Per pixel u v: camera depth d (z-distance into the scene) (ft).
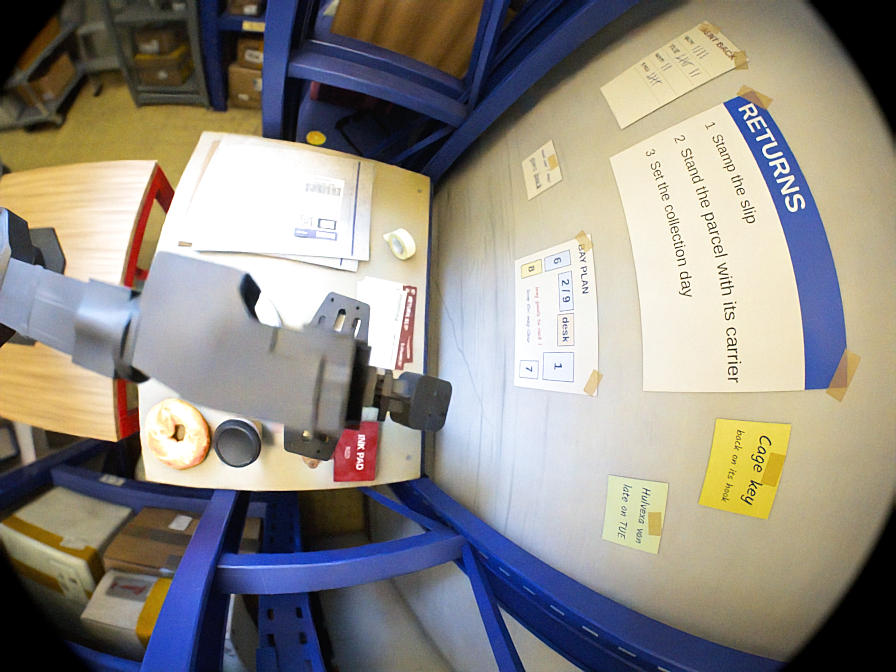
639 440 0.757
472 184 1.905
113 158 2.206
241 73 2.713
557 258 1.187
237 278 0.329
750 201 0.443
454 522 1.095
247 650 0.559
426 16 1.020
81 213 0.631
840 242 0.199
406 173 1.787
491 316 1.605
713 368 0.567
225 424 0.863
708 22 0.326
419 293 1.732
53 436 1.220
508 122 1.544
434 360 2.189
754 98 0.323
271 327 0.345
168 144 2.792
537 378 1.237
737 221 0.494
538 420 1.201
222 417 1.101
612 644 0.387
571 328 1.095
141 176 0.833
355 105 2.401
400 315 1.637
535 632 0.543
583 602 0.498
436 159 1.696
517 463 1.272
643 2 0.526
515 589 0.817
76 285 0.211
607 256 0.957
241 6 1.546
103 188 0.702
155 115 2.566
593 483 0.880
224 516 0.823
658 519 0.601
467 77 1.332
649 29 0.572
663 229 0.736
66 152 1.524
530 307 1.325
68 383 0.570
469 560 0.911
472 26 1.082
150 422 0.825
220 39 1.926
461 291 1.925
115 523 0.800
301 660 0.466
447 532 1.064
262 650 0.448
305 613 0.735
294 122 1.764
